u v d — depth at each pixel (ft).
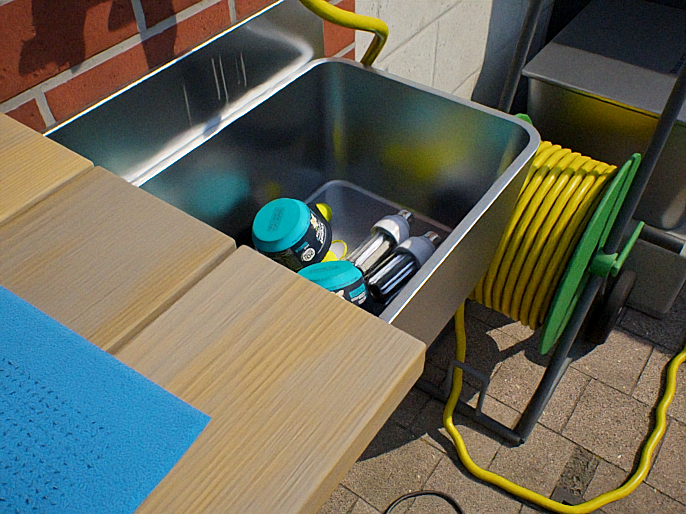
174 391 1.079
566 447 3.988
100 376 1.094
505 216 2.495
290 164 2.909
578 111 4.134
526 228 3.310
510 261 3.368
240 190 2.690
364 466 3.923
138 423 1.029
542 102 4.253
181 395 1.073
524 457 3.947
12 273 1.277
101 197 1.437
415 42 3.669
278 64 2.659
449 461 3.936
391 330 1.161
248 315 1.191
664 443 3.996
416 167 2.881
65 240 1.341
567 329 3.726
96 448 1.002
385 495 3.794
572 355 4.373
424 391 4.267
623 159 4.178
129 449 0.998
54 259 1.303
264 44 2.535
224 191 2.612
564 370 4.301
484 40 4.502
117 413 1.043
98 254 1.311
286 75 2.735
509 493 3.793
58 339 1.150
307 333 1.160
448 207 2.891
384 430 4.090
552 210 3.266
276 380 1.091
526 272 3.323
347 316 1.186
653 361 4.423
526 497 3.727
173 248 1.319
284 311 1.197
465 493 3.794
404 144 2.853
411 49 3.664
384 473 3.889
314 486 0.961
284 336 1.156
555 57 4.275
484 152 2.625
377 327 1.166
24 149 1.569
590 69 4.159
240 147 2.599
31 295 1.236
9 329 1.168
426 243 2.677
